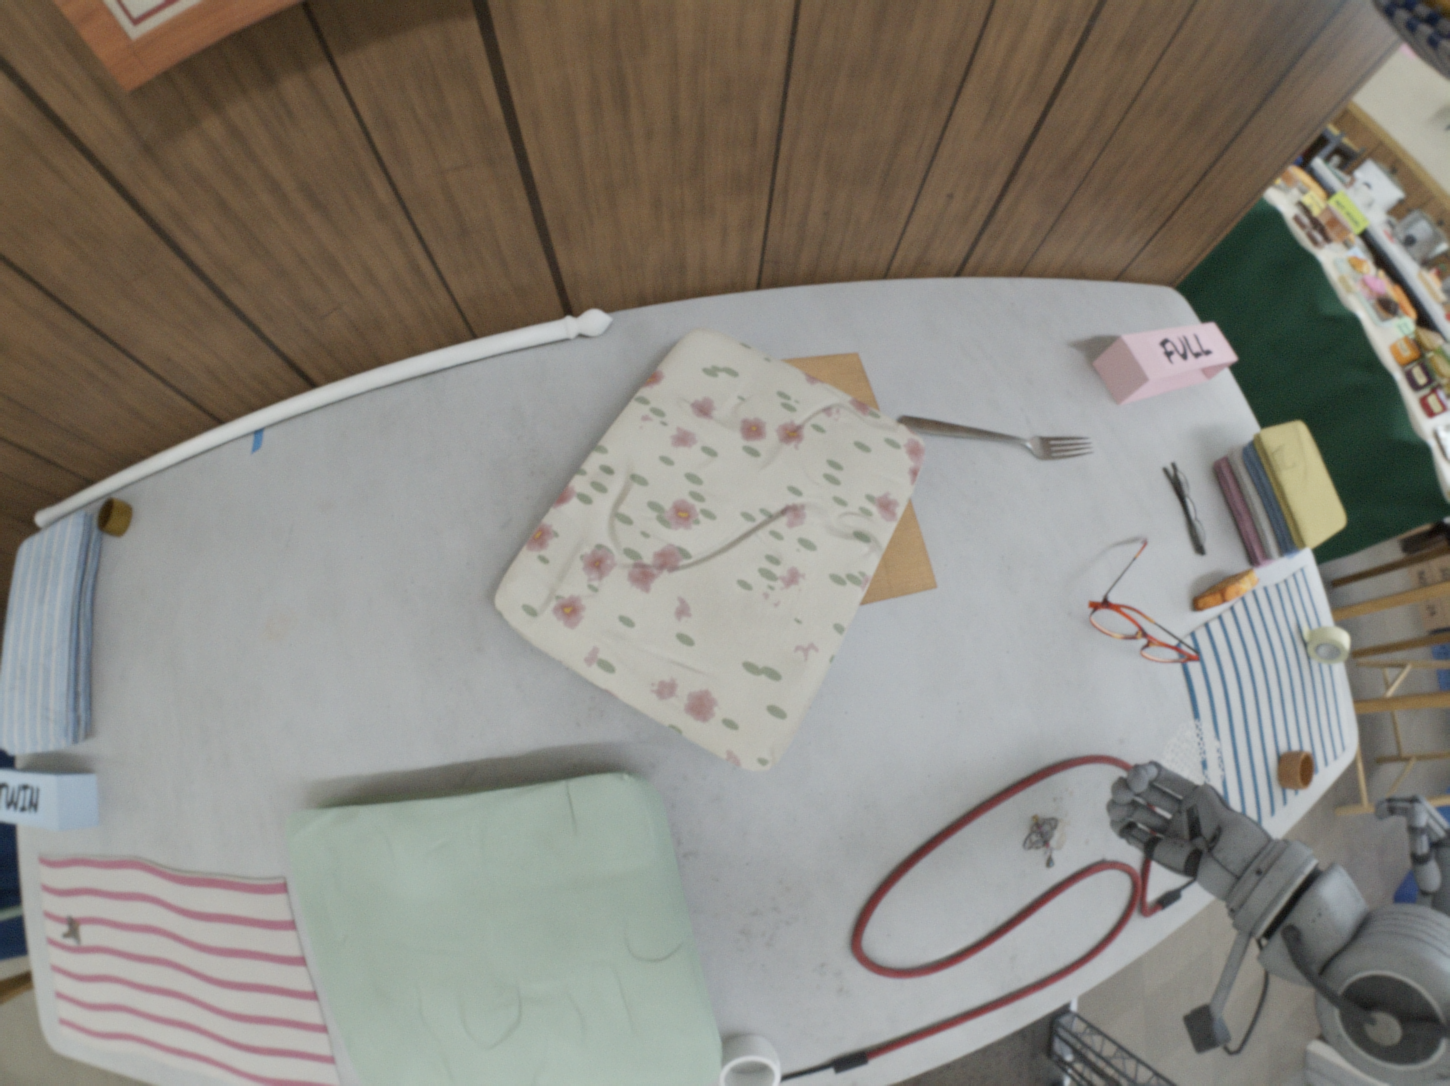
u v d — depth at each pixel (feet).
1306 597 1.327
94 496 1.206
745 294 1.587
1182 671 1.232
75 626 1.012
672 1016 0.800
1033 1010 0.914
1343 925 0.335
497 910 0.858
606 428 1.407
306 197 0.850
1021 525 1.365
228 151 0.645
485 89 0.791
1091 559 1.341
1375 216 3.414
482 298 1.380
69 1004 0.605
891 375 1.507
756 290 1.655
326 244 0.996
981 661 1.236
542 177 1.056
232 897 0.898
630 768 1.129
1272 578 1.351
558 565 1.111
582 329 1.447
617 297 1.542
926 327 1.583
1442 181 2.733
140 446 1.288
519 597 1.083
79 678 0.993
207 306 0.969
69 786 0.818
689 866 1.059
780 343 1.525
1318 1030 2.134
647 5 0.704
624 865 0.910
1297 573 1.359
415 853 0.881
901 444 1.242
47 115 0.337
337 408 1.410
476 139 0.900
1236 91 0.815
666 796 1.112
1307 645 1.263
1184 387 1.608
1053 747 1.164
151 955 0.766
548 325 1.423
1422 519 1.967
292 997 0.822
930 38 0.826
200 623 1.157
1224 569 1.352
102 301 0.747
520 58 0.749
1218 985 0.466
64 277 0.620
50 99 0.321
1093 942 0.973
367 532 1.282
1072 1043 2.086
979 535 1.349
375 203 0.953
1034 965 0.962
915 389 1.495
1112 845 1.068
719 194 1.238
